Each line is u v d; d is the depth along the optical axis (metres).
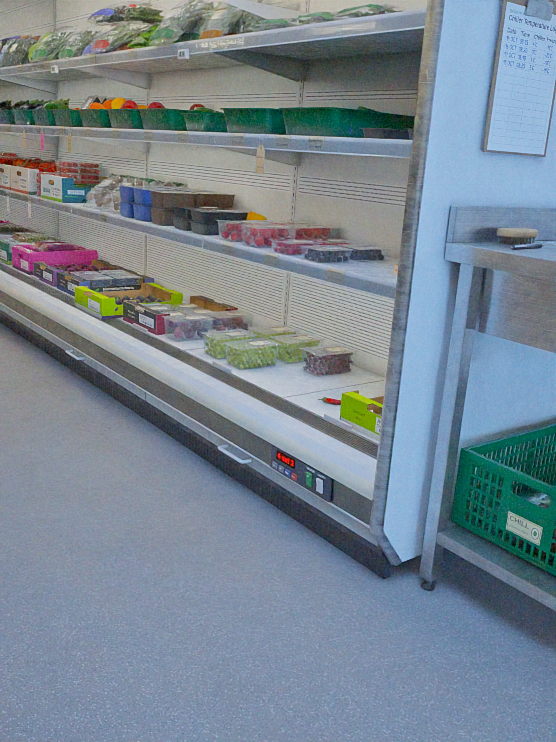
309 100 2.844
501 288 1.641
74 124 3.683
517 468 1.981
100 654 1.568
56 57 3.917
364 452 2.000
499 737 1.413
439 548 1.850
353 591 1.857
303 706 1.459
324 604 1.795
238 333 2.840
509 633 1.731
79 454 2.554
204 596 1.795
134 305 3.187
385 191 2.585
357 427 2.144
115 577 1.848
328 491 1.964
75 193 3.877
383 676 1.559
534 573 1.665
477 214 1.677
